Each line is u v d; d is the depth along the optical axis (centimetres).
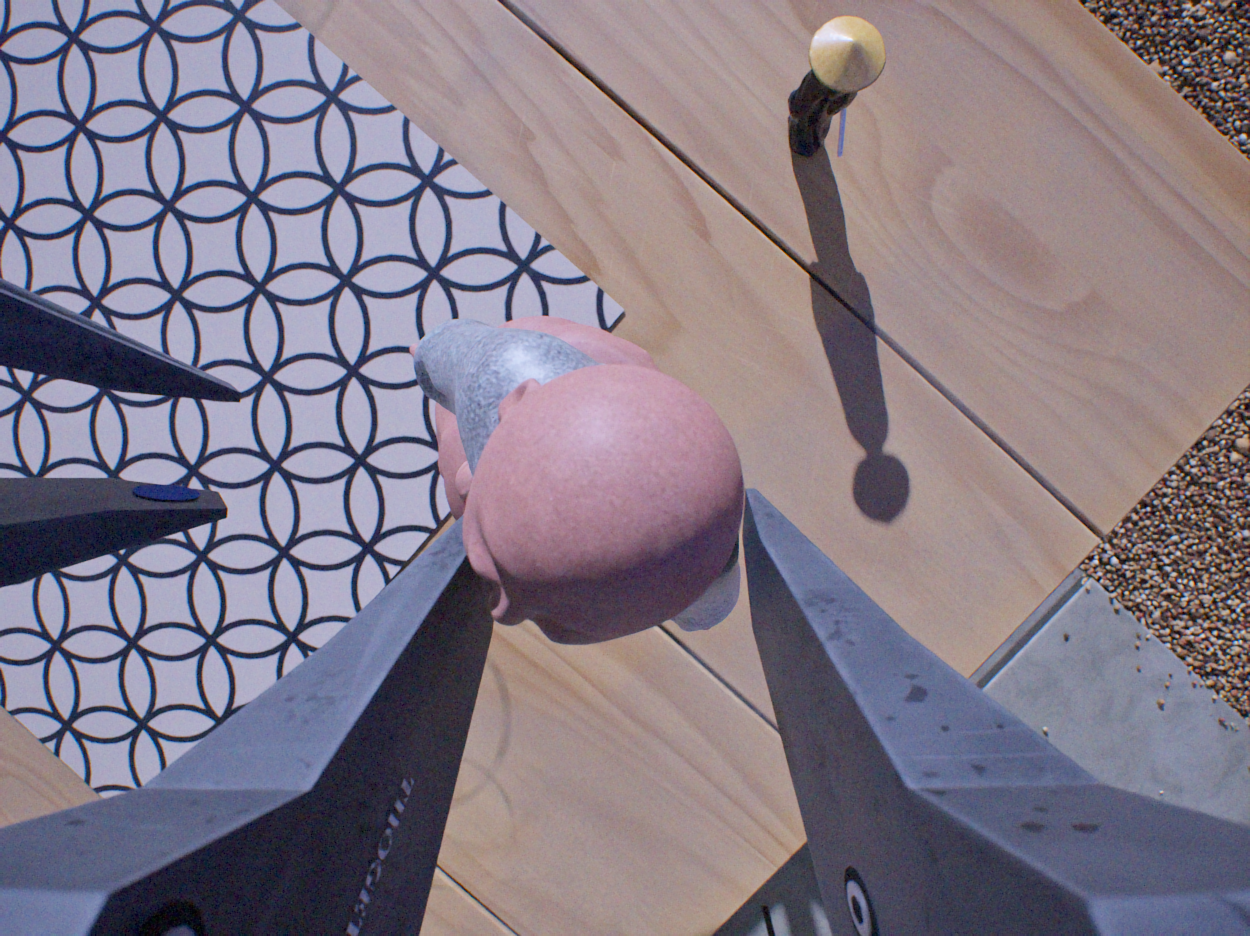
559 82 30.8
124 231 32.3
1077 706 106.6
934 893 5.6
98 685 34.1
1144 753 106.6
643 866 33.3
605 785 33.1
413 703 8.2
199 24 31.3
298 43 31.1
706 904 33.2
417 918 8.7
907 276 30.5
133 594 33.6
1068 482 30.8
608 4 30.4
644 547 6.4
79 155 32.1
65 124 32.0
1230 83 98.8
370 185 31.4
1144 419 30.4
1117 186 29.7
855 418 31.1
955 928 5.3
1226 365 30.0
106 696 34.1
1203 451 103.2
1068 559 31.0
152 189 32.0
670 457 6.5
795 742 9.1
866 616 7.9
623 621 7.0
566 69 30.7
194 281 32.2
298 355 32.2
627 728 32.8
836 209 30.5
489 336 10.5
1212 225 29.6
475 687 10.3
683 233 30.9
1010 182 30.0
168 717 34.0
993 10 29.5
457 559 9.5
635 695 32.7
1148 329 30.1
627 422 6.6
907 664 7.2
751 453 31.5
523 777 33.3
